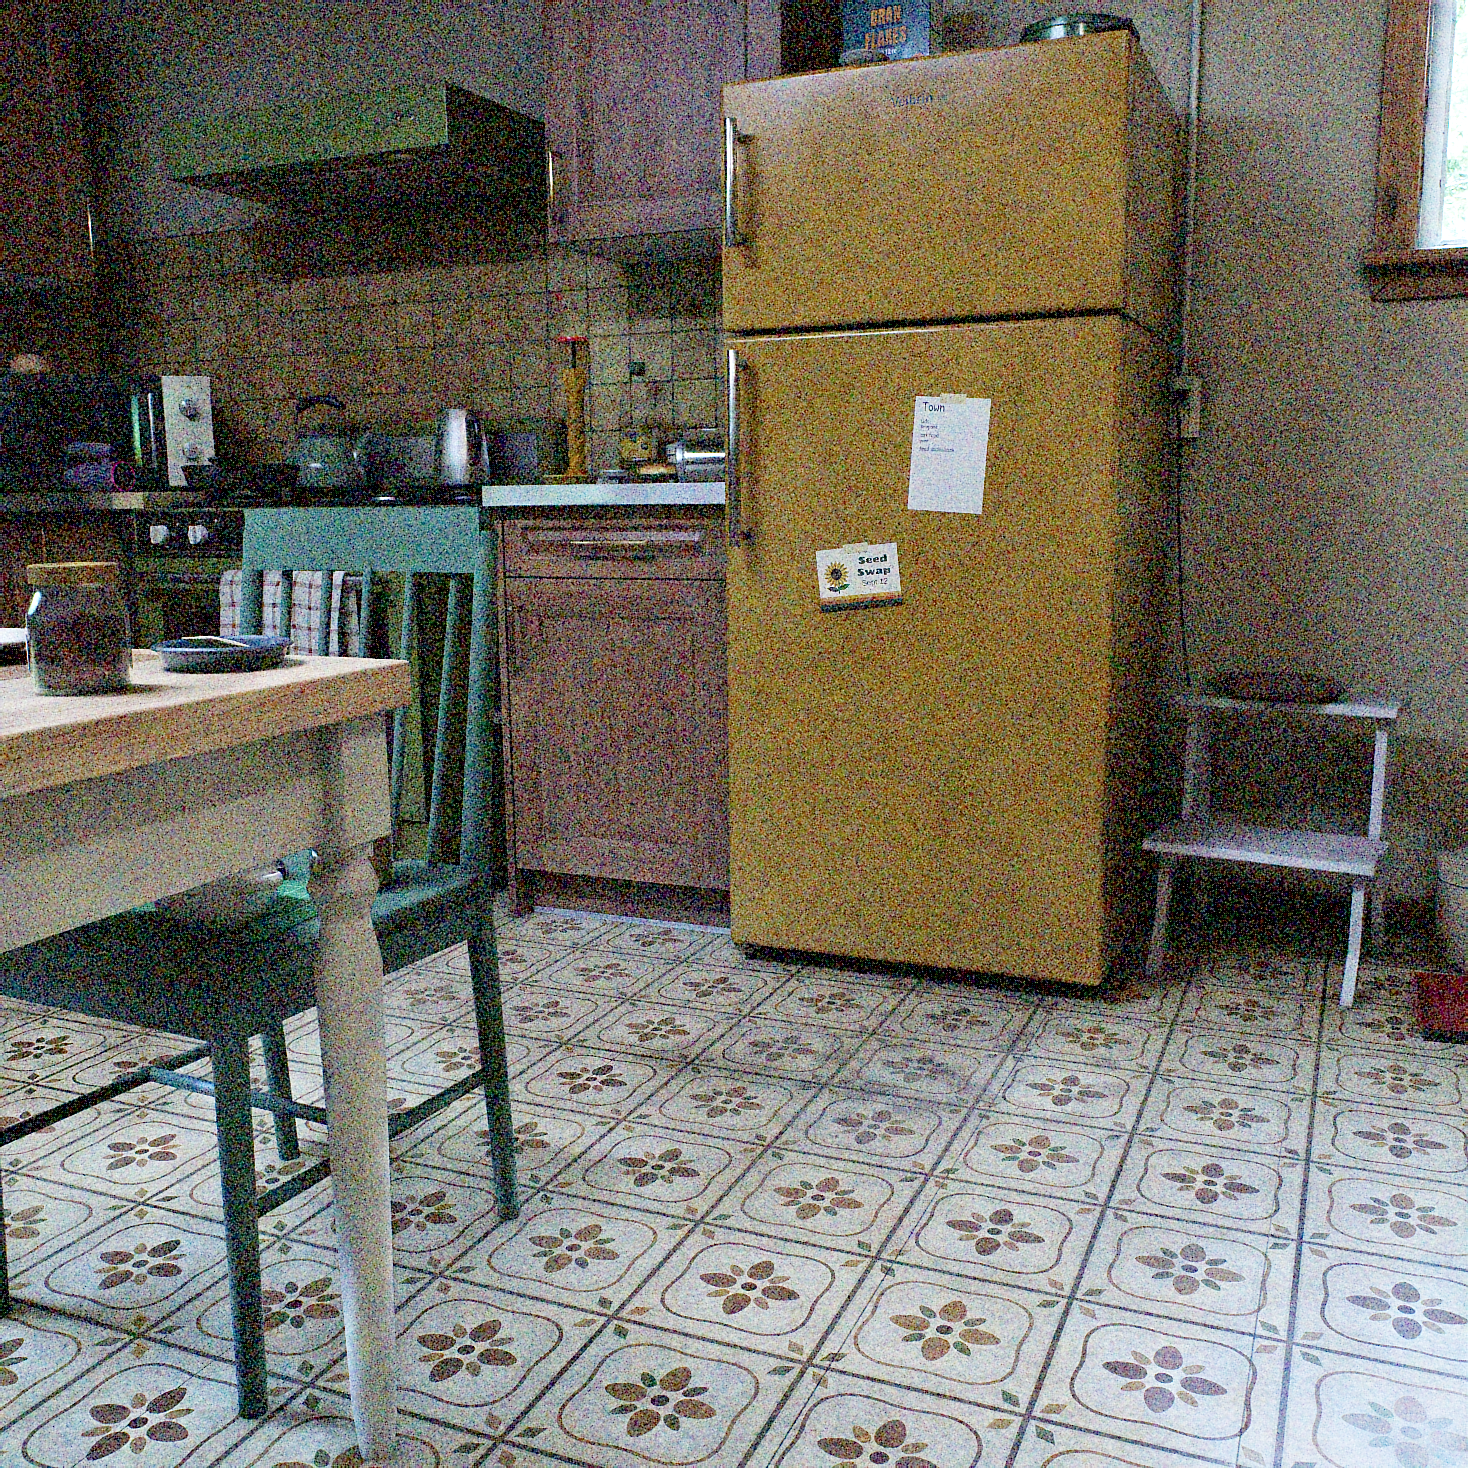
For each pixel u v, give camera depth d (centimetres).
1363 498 284.7
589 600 291.0
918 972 272.7
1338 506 286.7
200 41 376.4
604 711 293.8
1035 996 259.0
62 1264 171.9
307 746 121.3
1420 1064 226.3
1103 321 233.1
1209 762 292.3
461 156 309.9
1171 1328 156.1
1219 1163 194.1
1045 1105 213.1
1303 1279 165.4
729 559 265.7
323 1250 174.5
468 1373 149.6
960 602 249.8
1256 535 293.6
